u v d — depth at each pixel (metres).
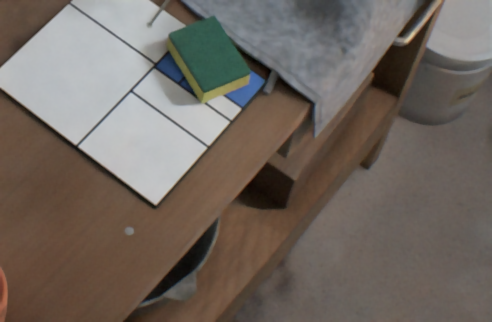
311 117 1.308
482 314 1.969
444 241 2.057
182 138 1.182
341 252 2.041
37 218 1.126
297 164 1.766
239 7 1.278
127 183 1.149
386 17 1.284
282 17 1.275
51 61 1.232
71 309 1.070
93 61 1.234
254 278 1.770
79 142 1.175
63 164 1.163
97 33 1.256
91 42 1.249
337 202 2.102
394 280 2.009
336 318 1.964
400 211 2.093
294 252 2.040
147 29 1.262
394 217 2.086
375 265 2.026
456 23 2.056
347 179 2.132
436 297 1.989
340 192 2.115
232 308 1.766
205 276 1.747
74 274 1.092
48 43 1.246
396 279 2.010
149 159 1.166
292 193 1.786
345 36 1.236
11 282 1.084
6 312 1.066
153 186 1.148
